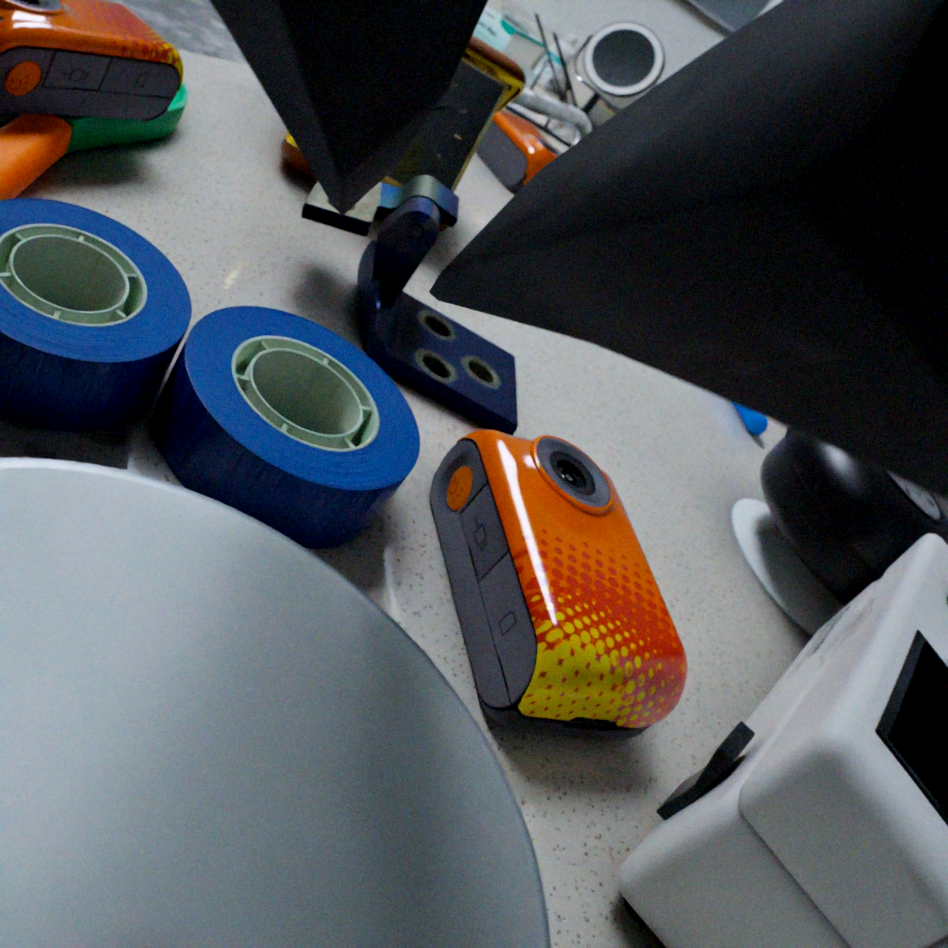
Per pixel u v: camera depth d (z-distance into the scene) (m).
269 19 0.052
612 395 0.333
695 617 0.251
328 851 0.071
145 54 0.224
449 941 0.068
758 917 0.131
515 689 0.167
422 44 0.073
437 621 0.186
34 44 0.191
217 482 0.166
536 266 0.059
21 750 0.061
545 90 1.760
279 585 0.086
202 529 0.085
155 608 0.077
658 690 0.178
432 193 0.254
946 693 0.156
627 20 1.702
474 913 0.071
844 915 0.121
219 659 0.078
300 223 0.284
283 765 0.075
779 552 0.307
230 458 0.162
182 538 0.083
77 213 0.180
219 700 0.075
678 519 0.291
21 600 0.069
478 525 0.194
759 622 0.273
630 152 0.056
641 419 0.334
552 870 0.154
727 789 0.142
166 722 0.071
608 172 0.056
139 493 0.083
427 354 0.256
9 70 0.192
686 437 0.349
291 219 0.283
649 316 0.050
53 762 0.062
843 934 0.122
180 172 0.263
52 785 0.061
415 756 0.081
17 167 0.189
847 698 0.135
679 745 0.203
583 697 0.169
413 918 0.069
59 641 0.069
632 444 0.312
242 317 0.189
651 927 0.146
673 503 0.297
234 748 0.073
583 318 0.061
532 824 0.160
